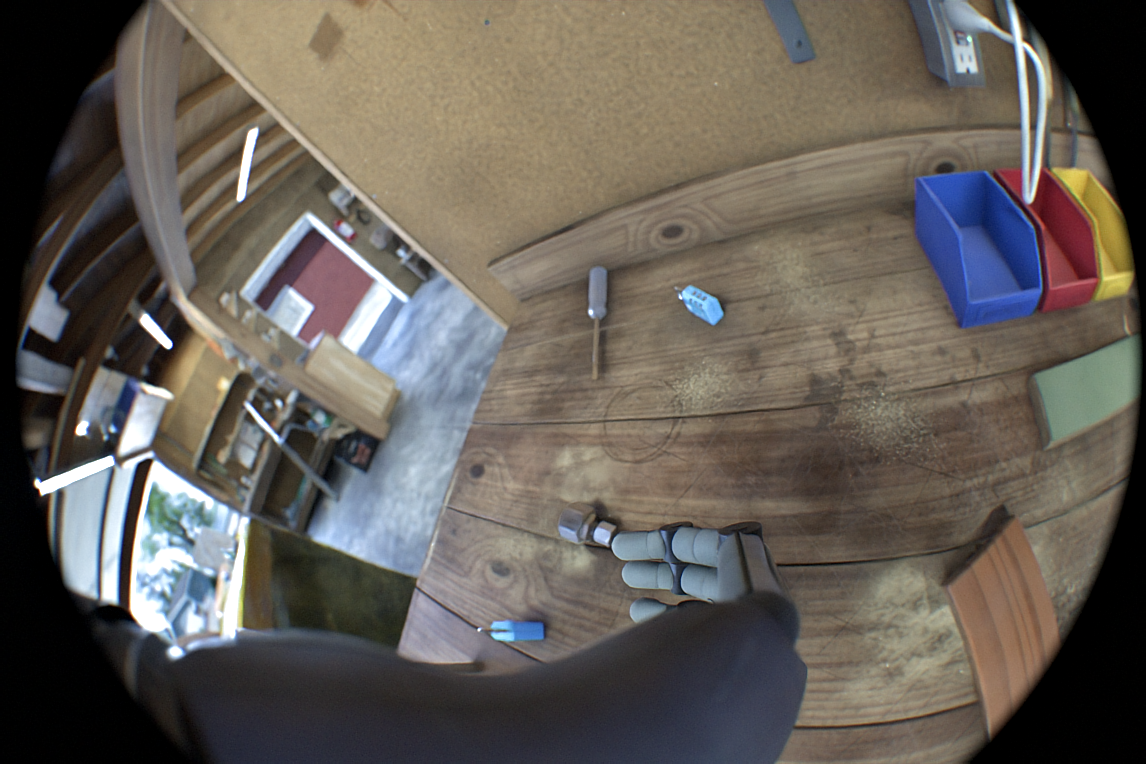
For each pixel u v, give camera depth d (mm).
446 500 445
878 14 122
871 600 139
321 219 3724
